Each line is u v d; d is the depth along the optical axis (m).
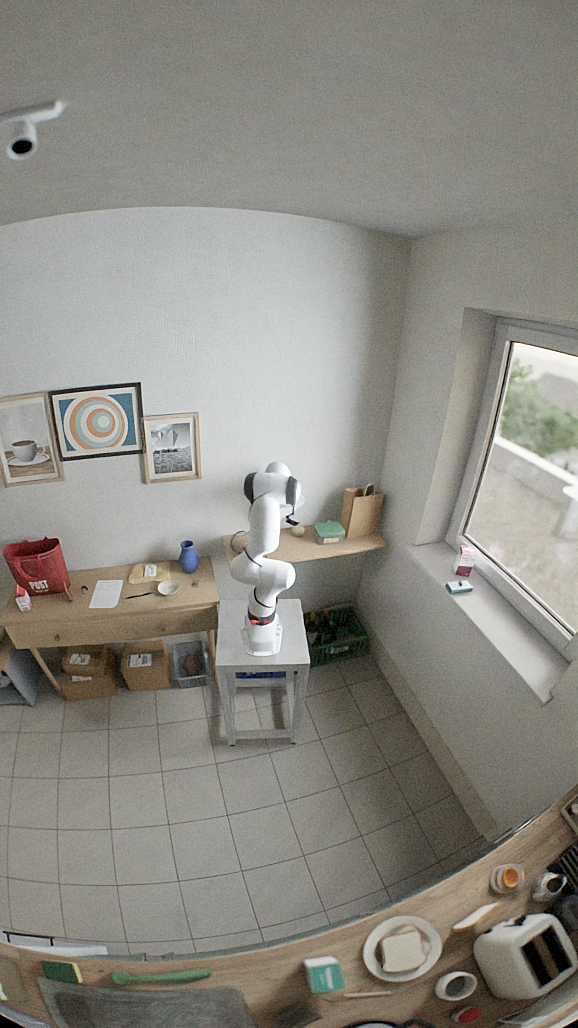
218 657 1.386
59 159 0.573
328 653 2.244
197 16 0.191
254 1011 0.260
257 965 0.392
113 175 0.763
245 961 0.399
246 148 0.686
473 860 0.920
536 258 0.902
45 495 1.557
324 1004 0.285
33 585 1.518
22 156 0.374
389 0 0.149
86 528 1.710
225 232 1.275
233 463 1.809
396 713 1.967
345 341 1.677
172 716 1.862
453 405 1.507
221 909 0.945
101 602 1.596
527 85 0.252
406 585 1.960
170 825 1.290
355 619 2.615
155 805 1.371
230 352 1.543
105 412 1.478
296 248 1.392
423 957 0.375
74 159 0.598
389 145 0.614
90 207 1.010
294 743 1.770
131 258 1.212
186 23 0.204
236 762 1.654
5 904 0.632
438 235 1.318
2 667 1.488
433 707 1.728
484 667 1.371
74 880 0.907
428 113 0.439
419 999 0.264
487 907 0.458
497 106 0.346
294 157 0.741
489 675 1.338
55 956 0.272
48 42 0.149
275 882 1.091
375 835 1.306
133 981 0.275
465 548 1.615
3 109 0.274
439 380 1.527
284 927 0.889
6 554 1.467
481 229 1.084
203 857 1.169
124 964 0.326
